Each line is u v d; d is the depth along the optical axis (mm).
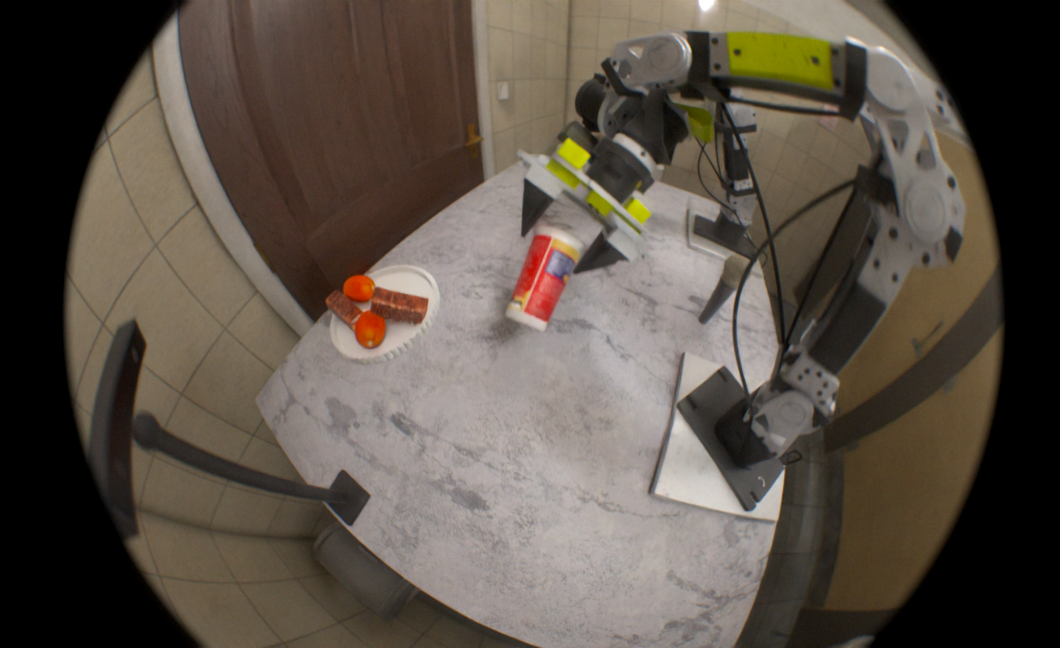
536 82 1082
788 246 1430
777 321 1591
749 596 140
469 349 416
